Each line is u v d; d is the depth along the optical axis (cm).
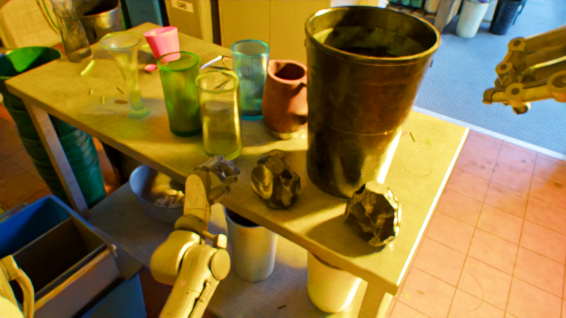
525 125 264.9
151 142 101.9
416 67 66.1
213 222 166.9
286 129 101.1
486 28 392.4
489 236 191.5
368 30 84.3
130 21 333.9
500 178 223.7
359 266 75.7
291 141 104.2
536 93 36.7
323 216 84.7
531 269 177.8
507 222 198.7
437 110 275.4
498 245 187.5
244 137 104.8
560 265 180.0
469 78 312.4
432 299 164.9
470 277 173.6
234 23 267.9
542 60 39.9
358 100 69.4
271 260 142.0
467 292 167.9
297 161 98.1
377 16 82.2
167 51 129.6
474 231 193.6
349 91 68.7
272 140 104.2
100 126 106.4
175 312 60.8
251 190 89.9
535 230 195.3
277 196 83.2
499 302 164.9
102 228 162.5
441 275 173.9
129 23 333.9
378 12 81.7
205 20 277.6
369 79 65.9
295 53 253.9
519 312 161.7
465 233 192.4
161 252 70.4
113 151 186.5
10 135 238.7
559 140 253.3
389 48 84.5
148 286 165.2
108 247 111.7
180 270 66.8
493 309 162.4
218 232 162.9
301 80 94.3
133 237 159.6
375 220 76.4
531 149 245.1
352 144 76.9
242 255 135.0
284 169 81.4
